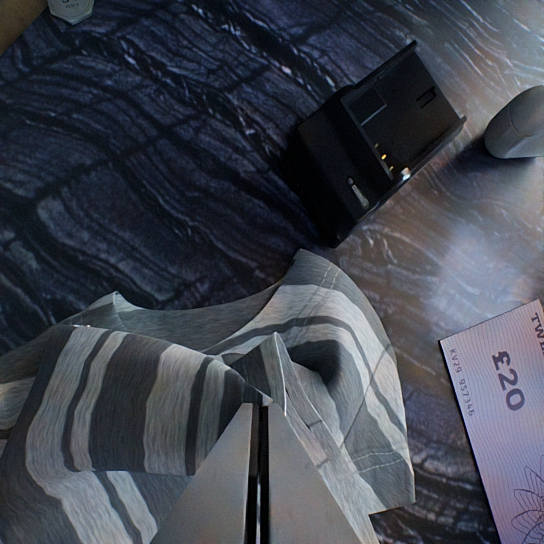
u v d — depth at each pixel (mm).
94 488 165
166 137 213
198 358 137
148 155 210
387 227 226
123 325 185
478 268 232
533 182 252
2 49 209
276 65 235
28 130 201
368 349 198
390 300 218
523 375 222
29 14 215
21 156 198
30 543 152
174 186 209
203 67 226
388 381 205
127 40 221
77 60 213
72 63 212
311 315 191
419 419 207
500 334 224
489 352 221
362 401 194
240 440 101
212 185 213
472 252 233
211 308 198
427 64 255
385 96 206
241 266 207
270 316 200
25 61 208
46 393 148
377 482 195
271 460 93
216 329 197
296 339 192
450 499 202
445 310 223
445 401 212
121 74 216
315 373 188
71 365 150
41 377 155
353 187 184
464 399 212
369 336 201
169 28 227
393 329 215
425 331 218
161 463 136
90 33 218
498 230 240
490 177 247
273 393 149
